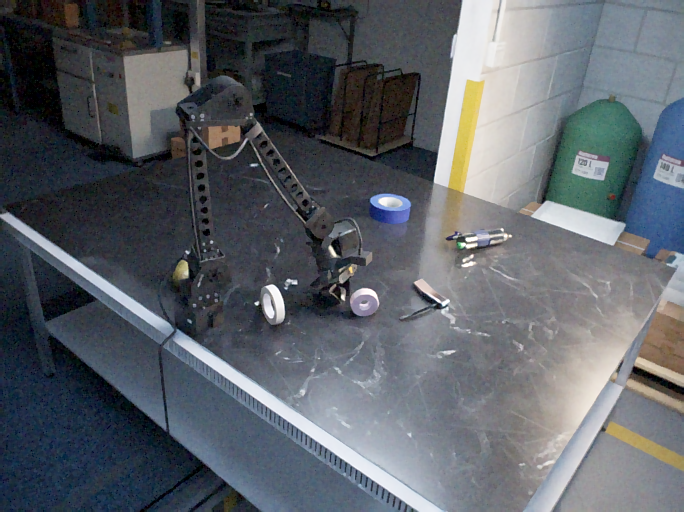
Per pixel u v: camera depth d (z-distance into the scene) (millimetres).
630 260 1887
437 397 1257
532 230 2025
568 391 1306
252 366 1297
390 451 1116
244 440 1732
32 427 1995
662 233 2922
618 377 2078
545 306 1607
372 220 1992
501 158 2717
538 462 1119
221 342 1361
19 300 2624
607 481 1989
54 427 2004
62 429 1999
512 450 1141
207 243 1312
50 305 2611
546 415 1234
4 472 1825
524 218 2107
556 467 1733
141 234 1780
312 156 2490
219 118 1165
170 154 4348
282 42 5480
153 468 1892
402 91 4536
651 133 3167
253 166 2338
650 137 3177
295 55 5113
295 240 1824
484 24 2143
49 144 4343
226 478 1608
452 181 2457
